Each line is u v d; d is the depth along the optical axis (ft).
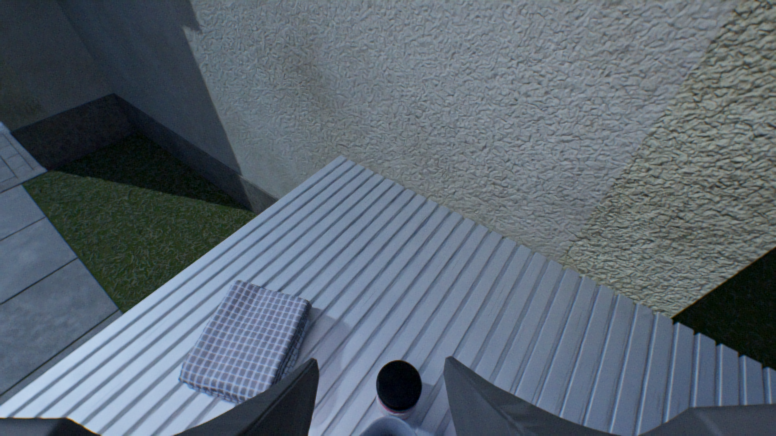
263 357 1.586
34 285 5.344
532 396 1.670
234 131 4.881
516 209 2.513
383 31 2.301
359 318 1.961
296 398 0.340
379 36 2.346
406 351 1.830
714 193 1.662
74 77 7.239
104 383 1.719
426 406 1.673
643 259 2.114
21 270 5.540
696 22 1.346
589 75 1.698
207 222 6.322
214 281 2.132
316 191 2.728
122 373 1.737
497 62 1.948
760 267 5.638
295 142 3.968
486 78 2.048
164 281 5.428
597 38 1.585
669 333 1.896
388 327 1.923
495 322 1.986
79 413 1.605
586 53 1.649
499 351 1.828
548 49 1.743
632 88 1.617
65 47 6.904
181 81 4.997
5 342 4.688
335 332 1.901
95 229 6.186
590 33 1.591
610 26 1.528
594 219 2.162
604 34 1.560
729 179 1.589
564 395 1.707
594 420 1.595
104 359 1.786
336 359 1.796
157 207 6.613
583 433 0.206
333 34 2.597
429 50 2.173
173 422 1.584
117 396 1.695
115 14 5.044
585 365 1.774
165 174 7.316
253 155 4.973
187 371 1.541
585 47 1.637
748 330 4.856
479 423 0.304
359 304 2.024
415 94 2.456
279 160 4.527
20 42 6.343
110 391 1.676
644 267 2.142
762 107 1.372
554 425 0.226
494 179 2.473
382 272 2.230
